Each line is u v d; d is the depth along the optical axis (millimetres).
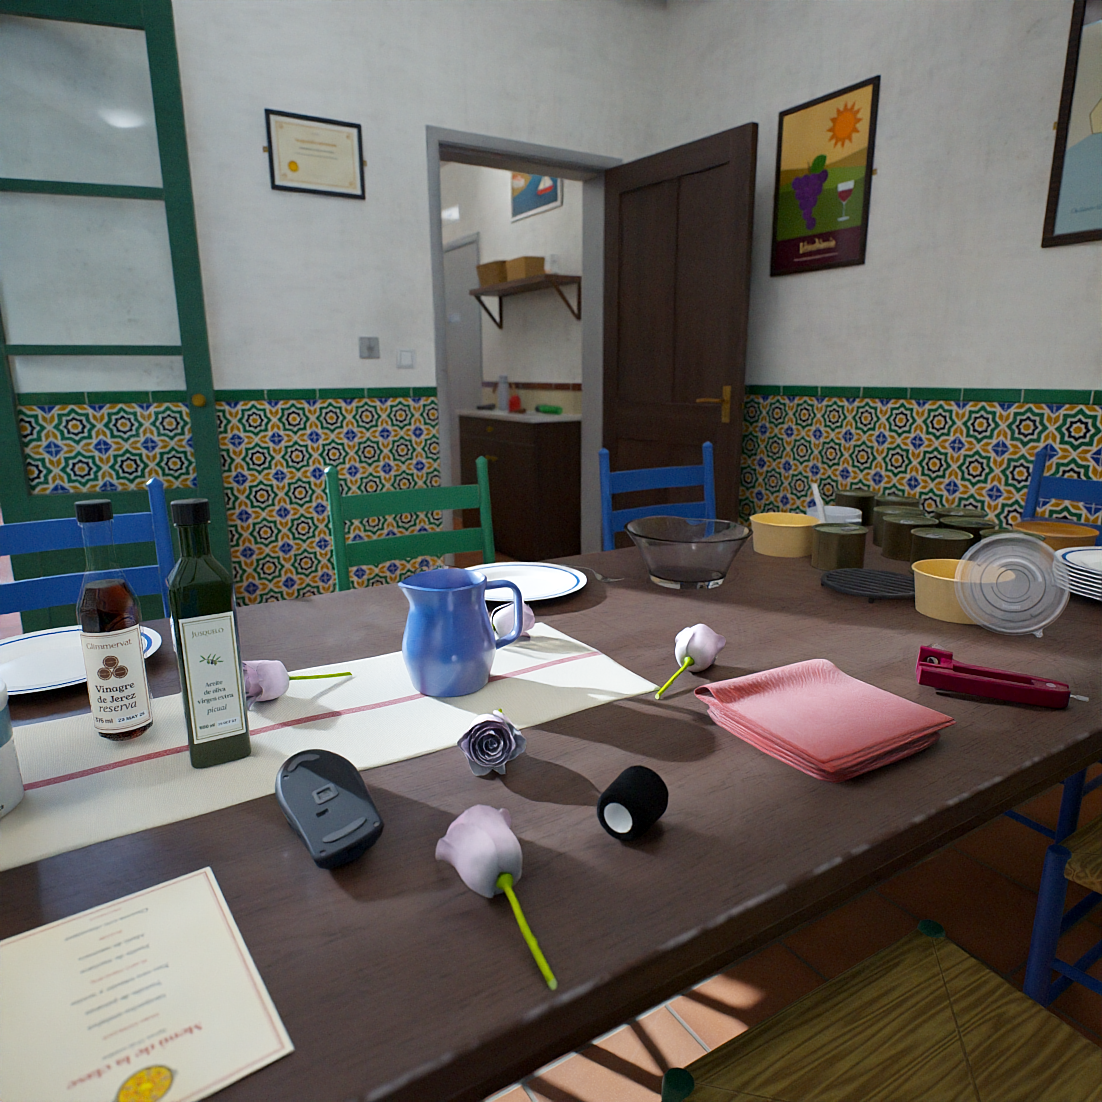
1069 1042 790
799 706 838
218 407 2873
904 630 1154
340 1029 456
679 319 3318
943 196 2561
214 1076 424
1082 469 2295
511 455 4437
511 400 4691
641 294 3484
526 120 3305
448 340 5784
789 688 883
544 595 1287
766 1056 776
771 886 581
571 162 3449
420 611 902
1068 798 1557
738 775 741
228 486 2946
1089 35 2143
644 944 523
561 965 505
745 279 2999
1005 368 2459
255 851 627
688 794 708
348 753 786
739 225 2977
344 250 3012
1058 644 1092
